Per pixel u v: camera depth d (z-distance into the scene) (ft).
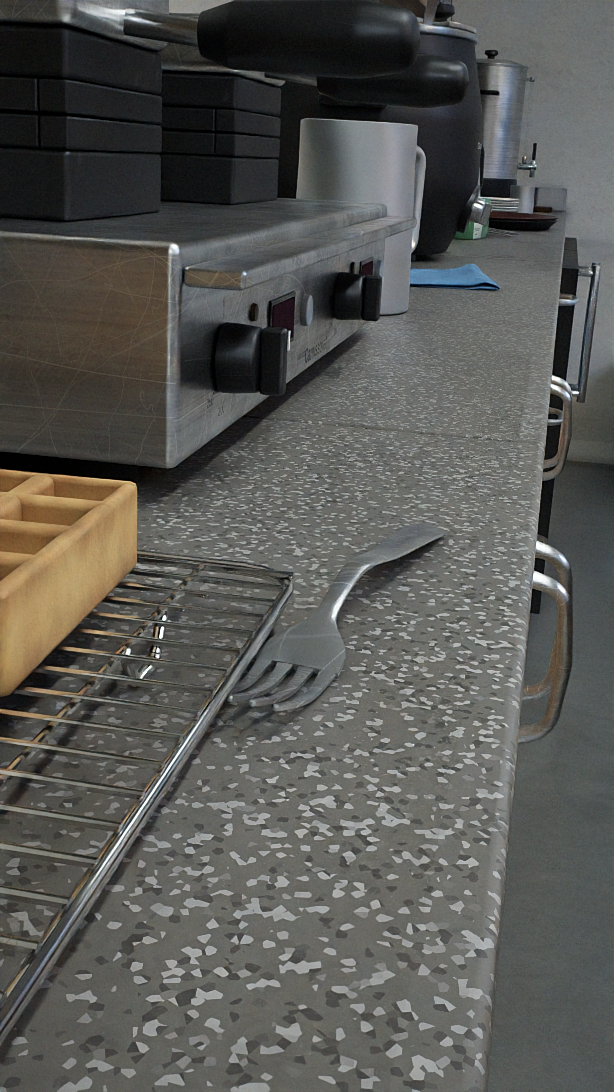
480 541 1.528
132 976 0.693
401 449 1.995
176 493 1.672
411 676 1.116
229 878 0.791
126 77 1.931
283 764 0.943
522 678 1.144
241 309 1.829
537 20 13.756
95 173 1.847
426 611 1.280
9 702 1.024
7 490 1.178
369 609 1.277
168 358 1.545
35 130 1.742
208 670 0.971
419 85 2.631
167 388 1.557
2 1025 0.578
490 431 2.165
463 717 1.039
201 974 0.698
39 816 0.748
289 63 1.816
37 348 1.576
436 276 4.865
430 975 0.707
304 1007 0.675
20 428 1.614
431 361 2.896
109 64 1.856
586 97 13.886
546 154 14.151
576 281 8.062
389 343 3.147
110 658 0.986
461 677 1.120
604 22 13.624
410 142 3.603
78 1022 0.655
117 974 0.694
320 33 1.776
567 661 2.824
